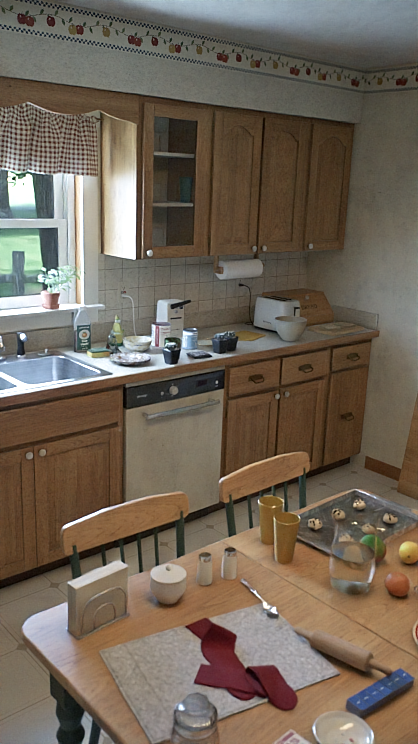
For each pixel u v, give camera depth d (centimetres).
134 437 326.3
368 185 423.7
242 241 381.9
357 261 438.0
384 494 418.4
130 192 335.0
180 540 200.9
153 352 355.0
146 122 324.5
